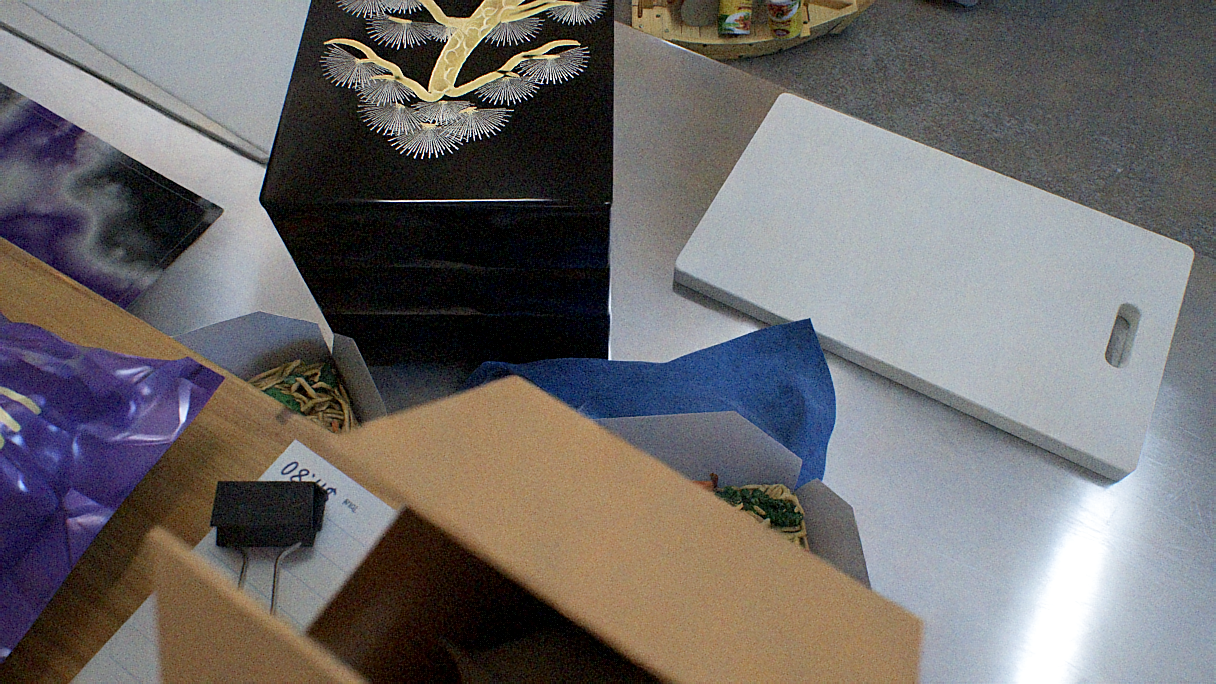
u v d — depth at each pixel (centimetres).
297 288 67.4
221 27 80.8
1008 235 67.7
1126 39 210.6
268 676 6.7
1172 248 67.1
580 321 58.0
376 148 49.3
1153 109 199.2
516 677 14.5
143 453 28.5
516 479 9.2
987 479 59.6
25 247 69.2
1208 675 53.3
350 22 54.5
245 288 67.4
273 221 48.9
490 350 61.7
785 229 68.0
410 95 51.3
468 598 15.9
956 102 200.2
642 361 62.4
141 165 73.4
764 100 77.3
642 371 61.2
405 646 14.1
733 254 66.8
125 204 71.4
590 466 10.3
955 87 202.6
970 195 69.7
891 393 62.9
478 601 16.7
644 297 67.0
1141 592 55.8
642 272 68.1
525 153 49.1
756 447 49.9
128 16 81.5
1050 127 196.4
